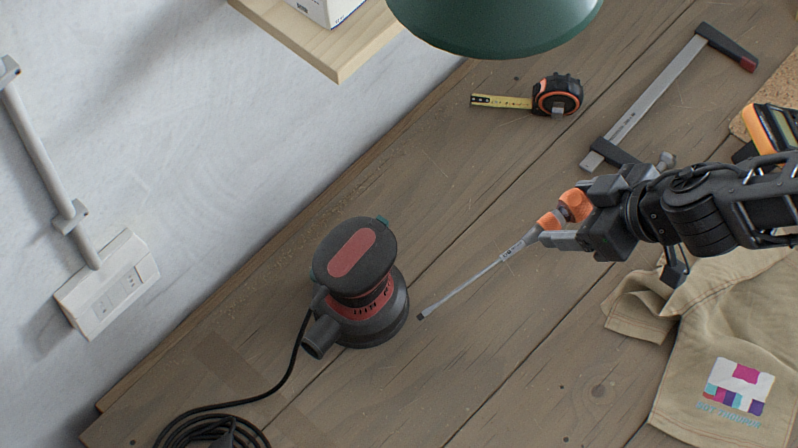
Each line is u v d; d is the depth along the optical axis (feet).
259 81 4.716
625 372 5.071
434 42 3.293
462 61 6.024
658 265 5.273
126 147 4.290
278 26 4.079
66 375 4.882
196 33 4.210
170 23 4.052
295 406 5.051
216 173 4.880
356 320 5.062
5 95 3.537
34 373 4.672
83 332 4.559
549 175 5.562
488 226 5.442
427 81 5.858
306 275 5.354
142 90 4.162
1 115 3.663
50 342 4.639
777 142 5.195
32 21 3.523
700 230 4.103
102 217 4.431
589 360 5.105
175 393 5.096
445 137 5.684
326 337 5.036
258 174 5.141
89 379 5.049
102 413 5.207
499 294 5.274
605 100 5.757
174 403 5.073
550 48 3.281
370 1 4.118
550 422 4.975
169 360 5.173
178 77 4.283
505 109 5.750
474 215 5.473
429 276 5.330
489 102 5.735
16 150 3.820
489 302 5.257
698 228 4.100
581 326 5.184
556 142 5.649
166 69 4.198
